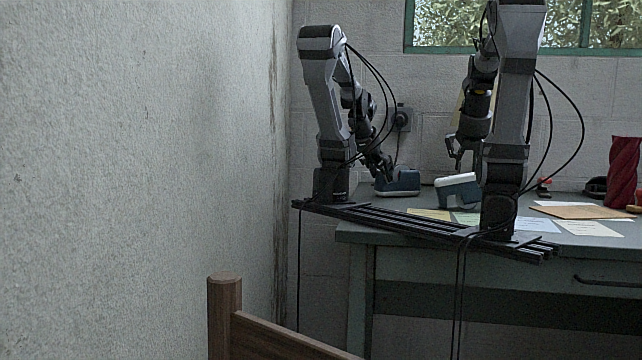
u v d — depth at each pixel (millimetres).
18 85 506
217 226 1105
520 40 867
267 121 1489
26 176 523
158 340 845
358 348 1176
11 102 498
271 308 1656
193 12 923
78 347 626
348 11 1736
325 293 1891
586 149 1686
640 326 1677
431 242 1077
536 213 1331
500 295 1730
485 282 1094
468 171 1752
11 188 504
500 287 1091
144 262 784
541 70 1672
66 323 600
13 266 511
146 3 752
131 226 740
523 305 1723
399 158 1781
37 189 541
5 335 505
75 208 607
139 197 759
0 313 497
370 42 1740
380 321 1874
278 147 1645
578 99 1668
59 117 570
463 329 1833
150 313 812
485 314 1747
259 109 1396
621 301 1674
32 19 521
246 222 1324
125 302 733
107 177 672
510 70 876
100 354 675
